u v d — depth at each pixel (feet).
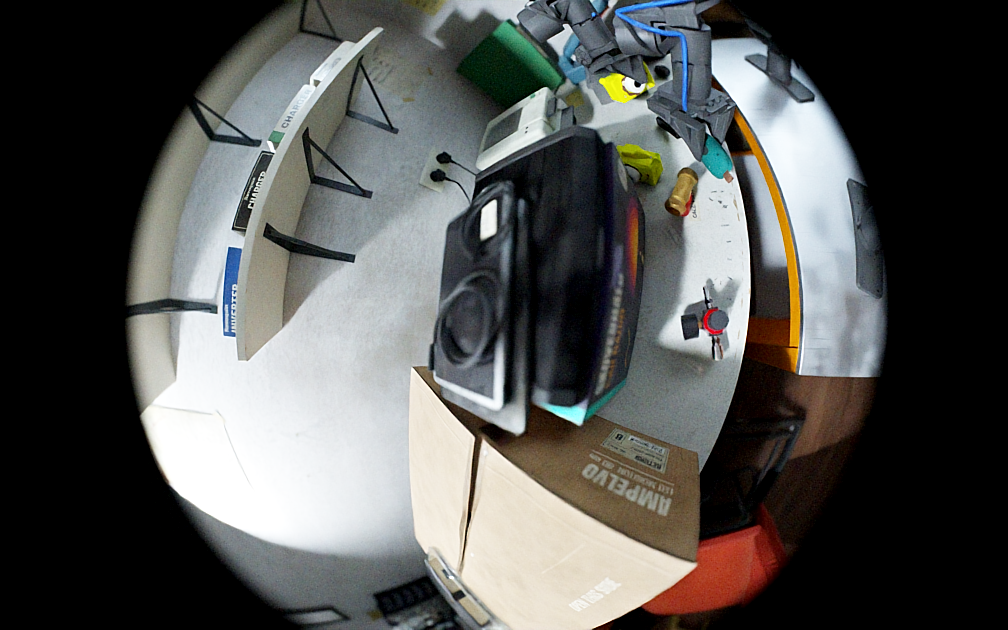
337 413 1.380
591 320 0.564
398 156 1.480
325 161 1.046
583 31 0.420
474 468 0.852
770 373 1.349
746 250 0.610
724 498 1.282
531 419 1.033
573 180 0.563
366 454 1.560
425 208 1.792
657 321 0.976
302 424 1.127
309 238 1.121
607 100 1.142
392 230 1.612
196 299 0.435
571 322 0.557
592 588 0.288
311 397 1.213
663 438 0.834
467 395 0.705
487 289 0.628
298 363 1.142
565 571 0.384
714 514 1.049
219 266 0.583
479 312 0.702
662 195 0.957
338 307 1.374
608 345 0.659
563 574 0.383
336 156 1.097
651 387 0.950
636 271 0.885
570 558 0.396
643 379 0.991
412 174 1.622
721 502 1.287
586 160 0.556
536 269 0.639
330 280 1.301
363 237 1.442
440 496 1.044
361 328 1.533
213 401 0.504
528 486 0.595
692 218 0.831
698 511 0.323
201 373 0.448
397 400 1.817
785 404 1.050
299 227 1.043
